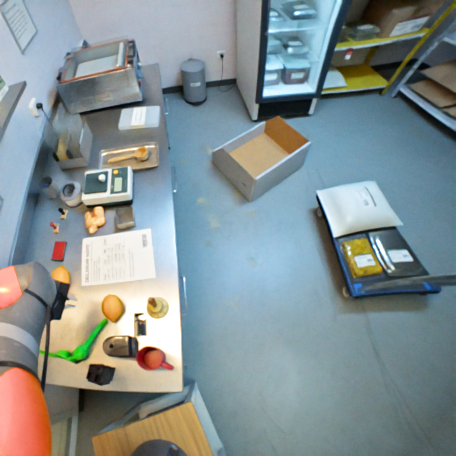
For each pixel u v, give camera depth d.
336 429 1.095
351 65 2.449
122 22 2.314
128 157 1.328
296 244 1.710
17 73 1.293
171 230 1.086
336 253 1.436
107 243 1.116
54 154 1.359
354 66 2.429
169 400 1.235
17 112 1.279
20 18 1.315
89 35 2.420
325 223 1.728
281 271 1.636
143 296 0.956
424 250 1.433
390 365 1.177
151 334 0.868
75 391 1.369
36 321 0.485
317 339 1.328
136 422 0.726
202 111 2.686
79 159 1.357
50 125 1.592
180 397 1.232
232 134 2.422
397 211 1.611
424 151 1.818
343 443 1.068
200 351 1.481
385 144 1.945
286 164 1.843
